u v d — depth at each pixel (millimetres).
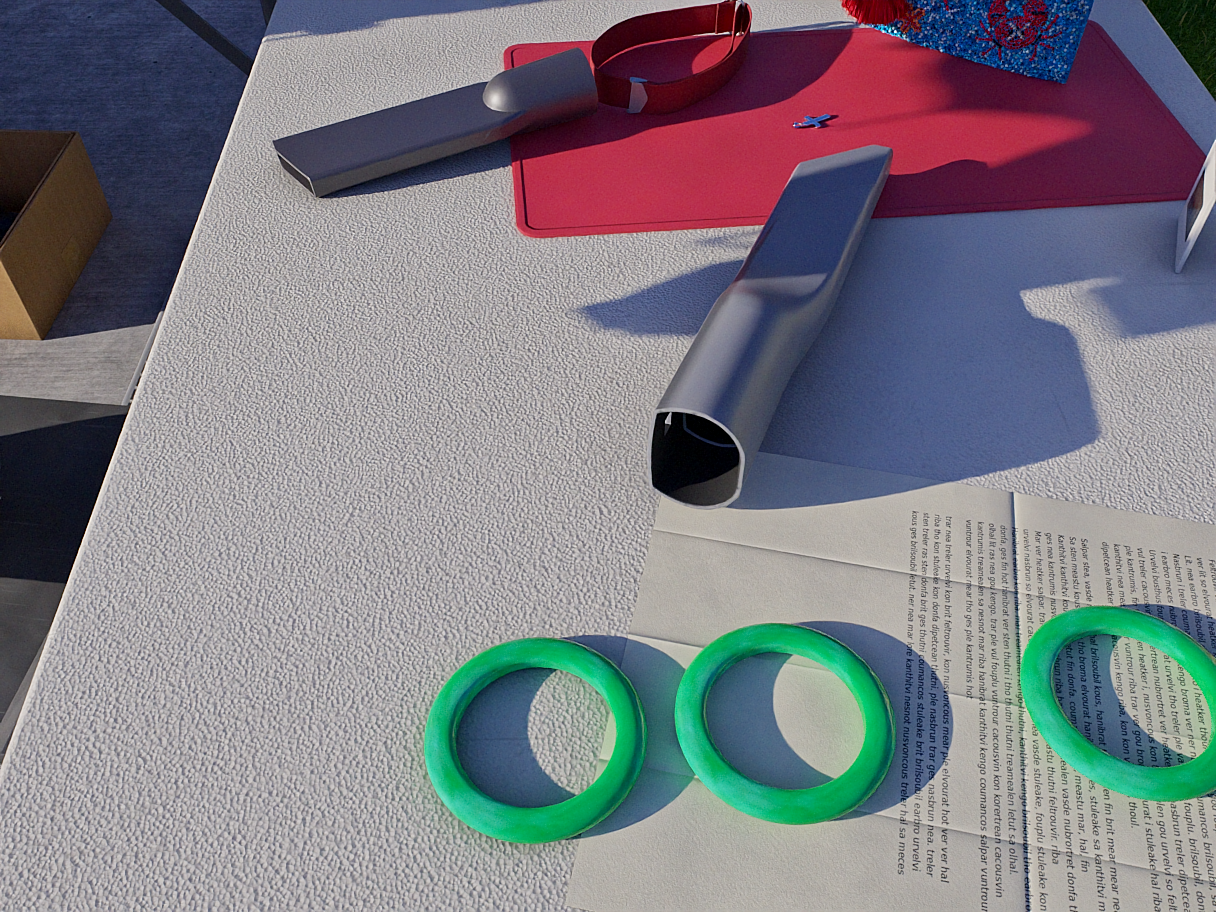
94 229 1754
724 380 442
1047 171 635
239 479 480
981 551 457
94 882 364
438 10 761
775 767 393
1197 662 413
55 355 1597
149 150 1944
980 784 389
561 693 412
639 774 385
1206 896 364
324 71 706
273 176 629
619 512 469
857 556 454
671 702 409
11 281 1534
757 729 402
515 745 398
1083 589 444
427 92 690
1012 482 482
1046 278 574
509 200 616
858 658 413
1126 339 544
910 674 418
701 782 389
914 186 624
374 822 378
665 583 445
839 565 451
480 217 605
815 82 698
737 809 377
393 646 425
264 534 460
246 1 2310
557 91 633
